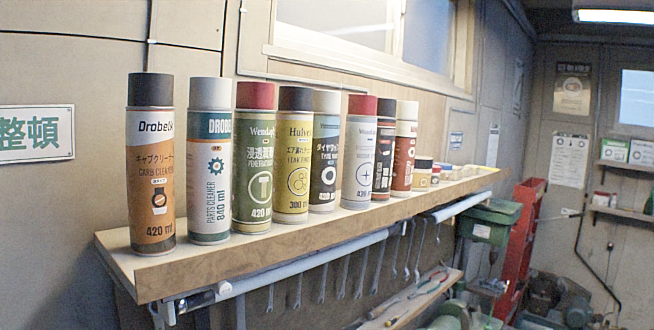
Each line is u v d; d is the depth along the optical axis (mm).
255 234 557
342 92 890
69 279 479
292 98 587
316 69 811
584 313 2125
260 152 538
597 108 2257
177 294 427
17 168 406
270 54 703
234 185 552
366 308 1113
